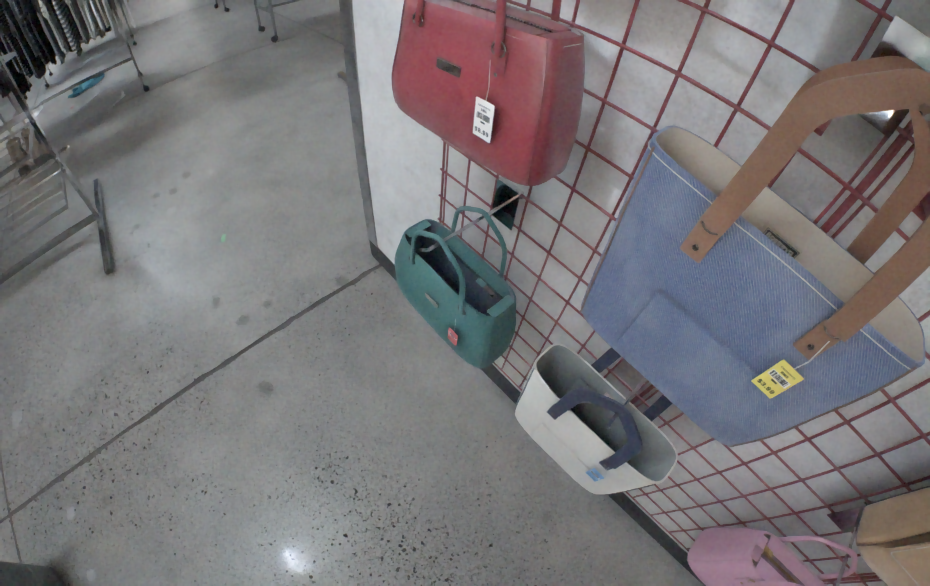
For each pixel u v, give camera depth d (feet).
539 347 3.146
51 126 7.282
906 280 0.510
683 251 0.983
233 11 12.725
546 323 2.883
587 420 2.513
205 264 4.899
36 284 4.341
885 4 0.537
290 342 4.346
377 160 3.599
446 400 4.117
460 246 2.532
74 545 2.533
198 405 3.744
